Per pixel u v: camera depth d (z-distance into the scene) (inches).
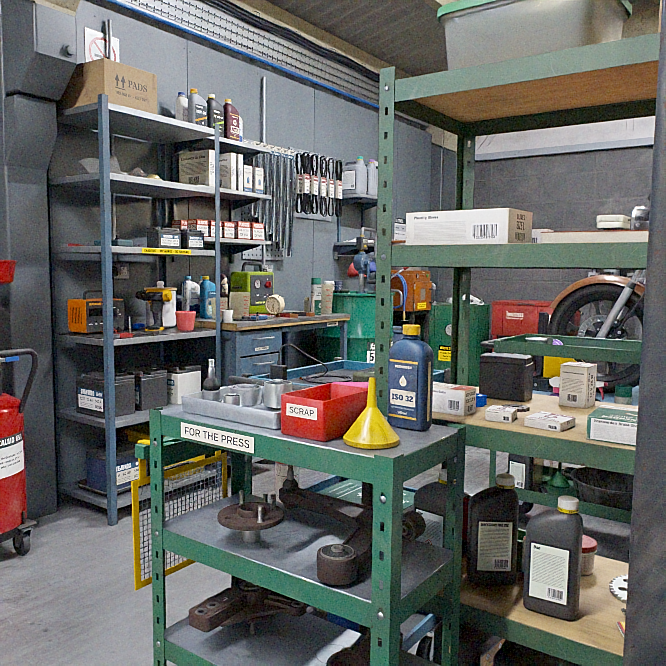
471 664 59.45
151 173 143.48
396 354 49.81
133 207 140.25
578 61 45.14
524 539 57.25
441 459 47.31
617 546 112.54
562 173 221.33
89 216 131.79
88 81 115.46
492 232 51.00
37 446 120.95
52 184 121.87
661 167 29.60
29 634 83.39
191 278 154.95
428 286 215.42
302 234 188.07
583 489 108.30
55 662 77.56
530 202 228.40
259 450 48.04
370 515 55.05
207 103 144.44
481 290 241.16
